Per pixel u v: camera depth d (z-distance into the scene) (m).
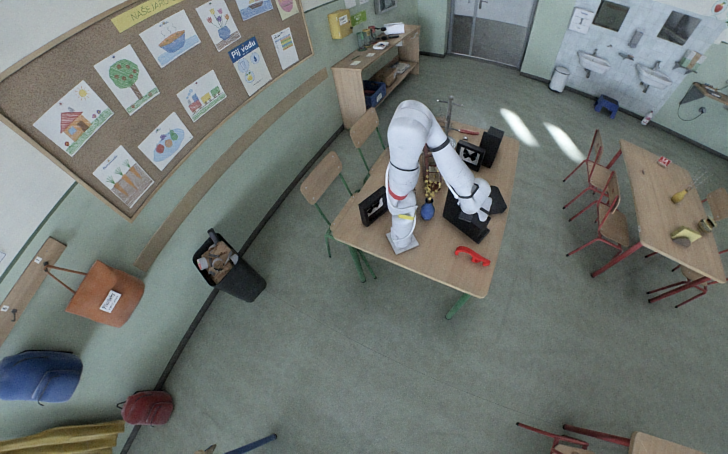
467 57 3.704
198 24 0.965
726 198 0.991
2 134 0.454
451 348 1.551
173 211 1.361
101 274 0.948
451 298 1.721
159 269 1.386
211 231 1.559
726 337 1.058
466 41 3.512
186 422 1.430
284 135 2.040
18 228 0.585
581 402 1.193
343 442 1.329
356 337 1.673
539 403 1.262
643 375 1.151
